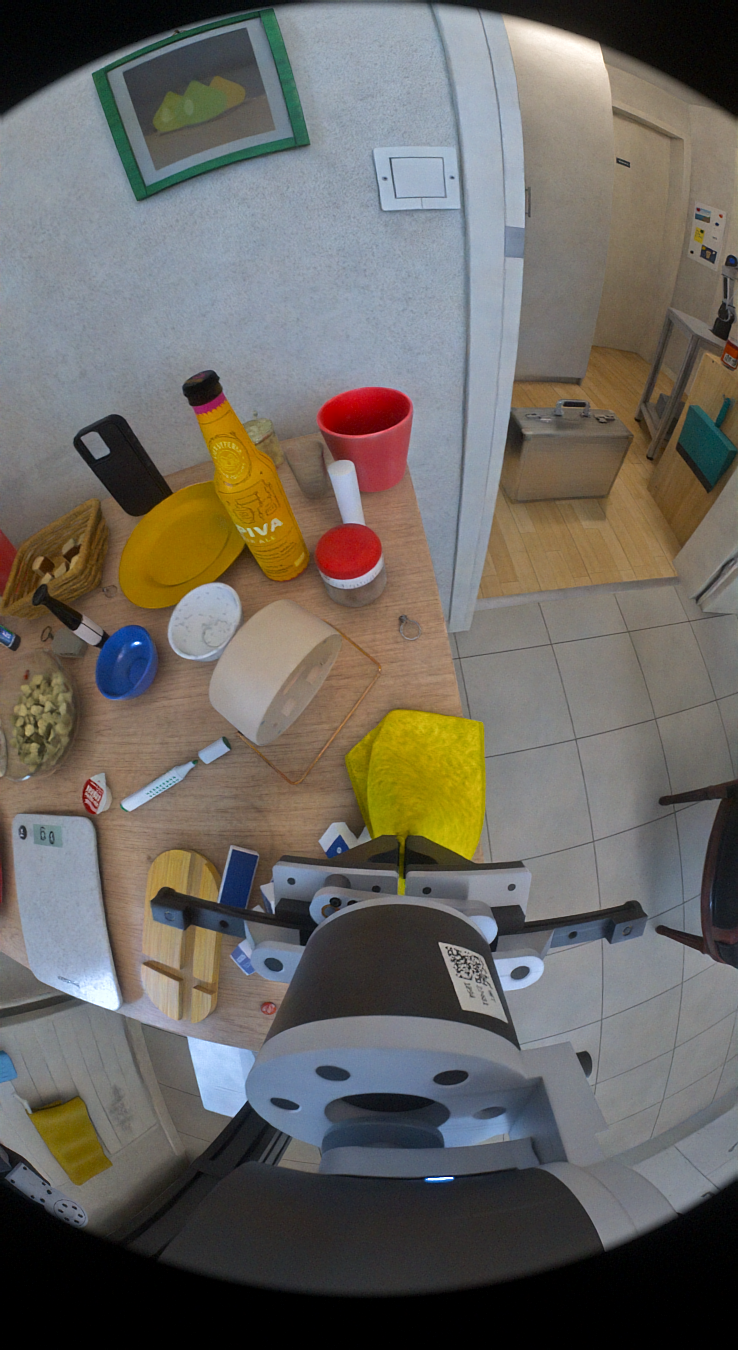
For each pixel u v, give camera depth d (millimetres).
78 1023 471
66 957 235
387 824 208
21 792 340
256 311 340
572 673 1065
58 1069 300
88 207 133
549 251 975
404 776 246
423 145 146
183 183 156
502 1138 435
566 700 1036
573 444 1070
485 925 87
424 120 112
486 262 283
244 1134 169
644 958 669
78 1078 330
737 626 1020
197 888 280
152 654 349
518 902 107
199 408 220
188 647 368
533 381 1736
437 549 824
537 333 1416
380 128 126
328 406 387
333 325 374
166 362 375
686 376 936
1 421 344
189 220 205
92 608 437
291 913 106
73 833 296
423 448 576
